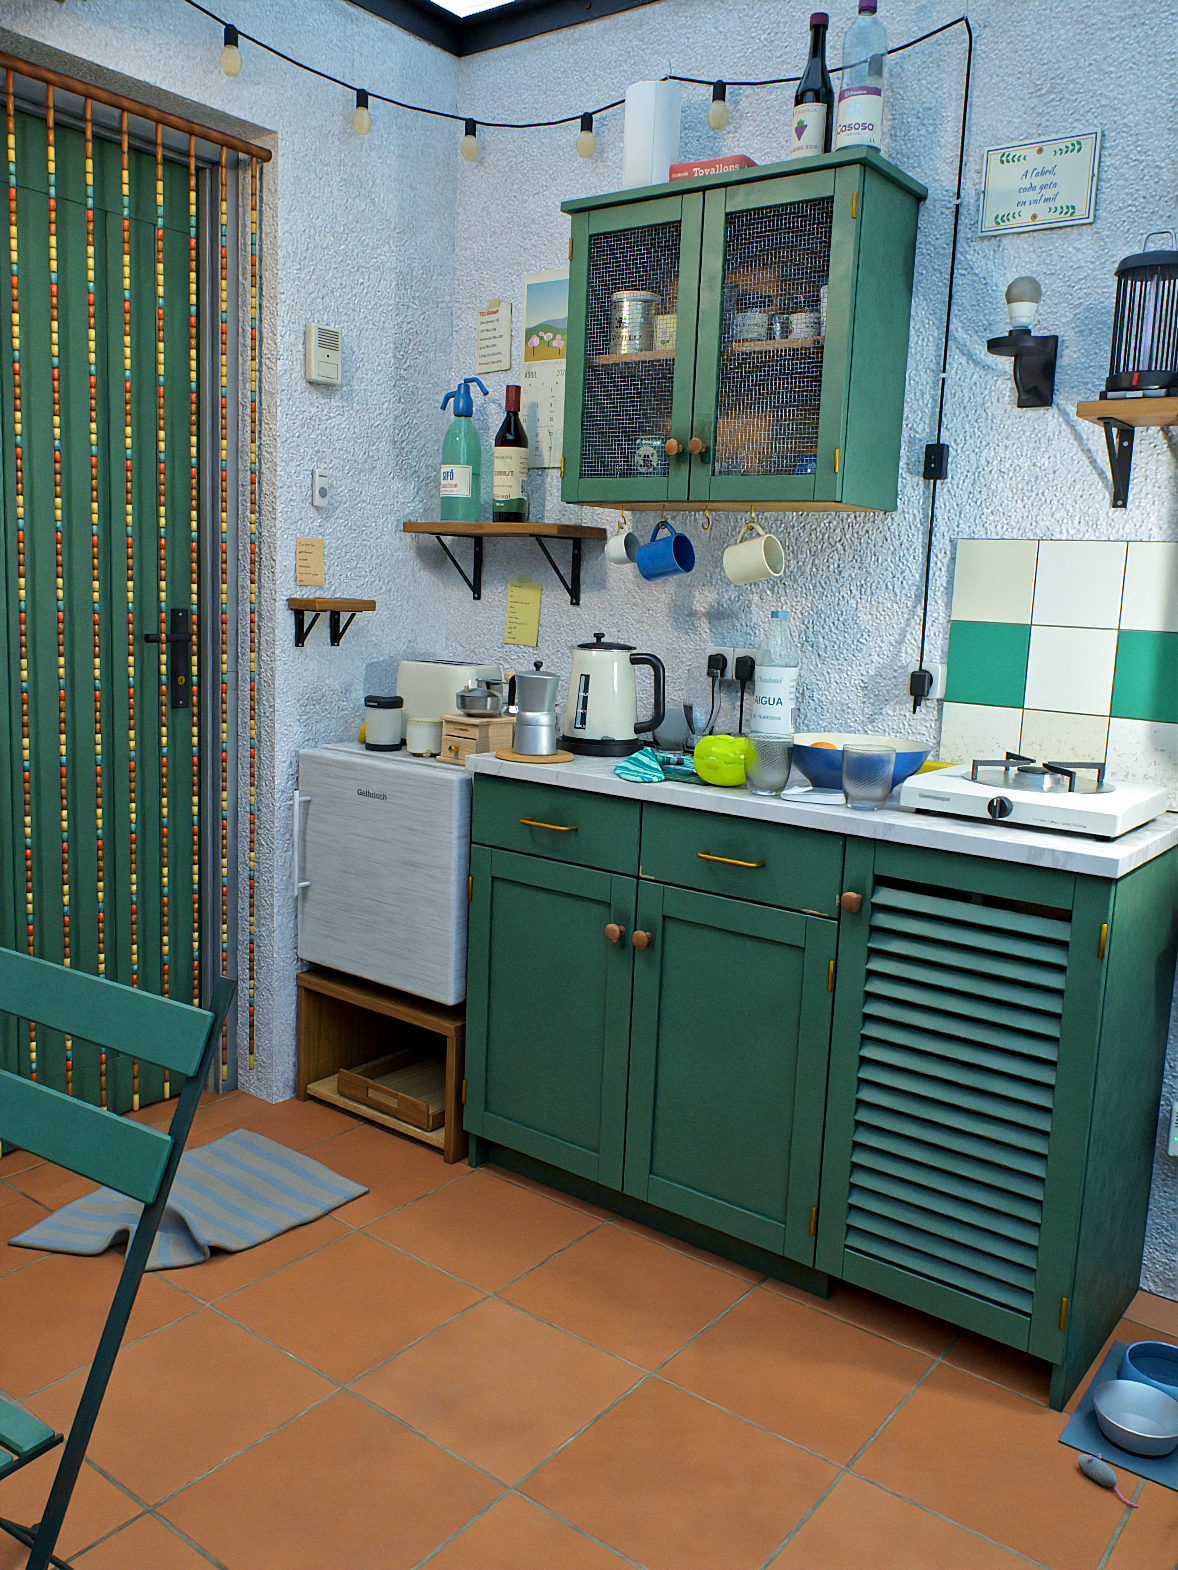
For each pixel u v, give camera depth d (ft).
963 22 7.371
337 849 8.971
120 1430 5.848
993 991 6.217
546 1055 8.038
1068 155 7.063
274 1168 8.415
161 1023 3.973
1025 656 7.458
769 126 8.168
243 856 9.416
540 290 9.377
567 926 7.834
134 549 8.663
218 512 8.959
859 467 7.408
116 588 8.592
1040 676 7.416
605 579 9.285
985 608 7.575
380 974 8.821
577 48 9.006
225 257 8.356
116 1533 5.229
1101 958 5.855
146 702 8.884
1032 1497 5.666
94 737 8.598
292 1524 5.319
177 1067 3.883
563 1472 5.697
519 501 9.282
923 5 7.497
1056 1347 6.175
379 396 9.446
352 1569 5.094
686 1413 6.139
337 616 9.345
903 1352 6.709
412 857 8.520
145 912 9.088
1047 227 7.167
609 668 8.328
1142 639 7.058
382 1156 8.702
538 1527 5.361
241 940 9.525
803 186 7.189
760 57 8.161
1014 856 6.029
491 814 8.095
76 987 4.205
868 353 7.320
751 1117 7.148
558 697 9.659
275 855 9.202
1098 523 7.176
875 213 7.177
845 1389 6.377
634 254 8.670
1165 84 6.764
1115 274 6.631
